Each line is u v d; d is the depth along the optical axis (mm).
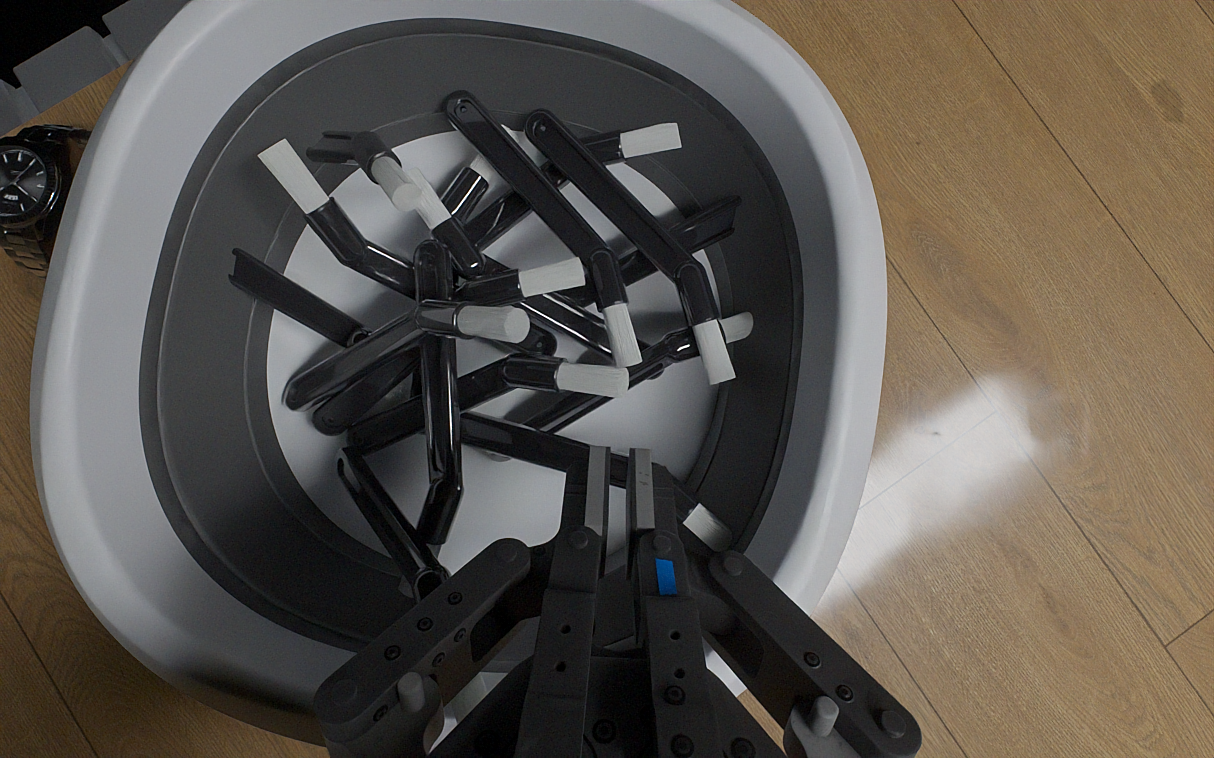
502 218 320
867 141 357
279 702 218
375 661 138
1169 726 333
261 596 258
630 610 273
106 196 234
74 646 322
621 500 326
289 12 254
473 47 287
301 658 236
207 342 284
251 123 278
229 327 293
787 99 244
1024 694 332
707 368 282
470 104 304
